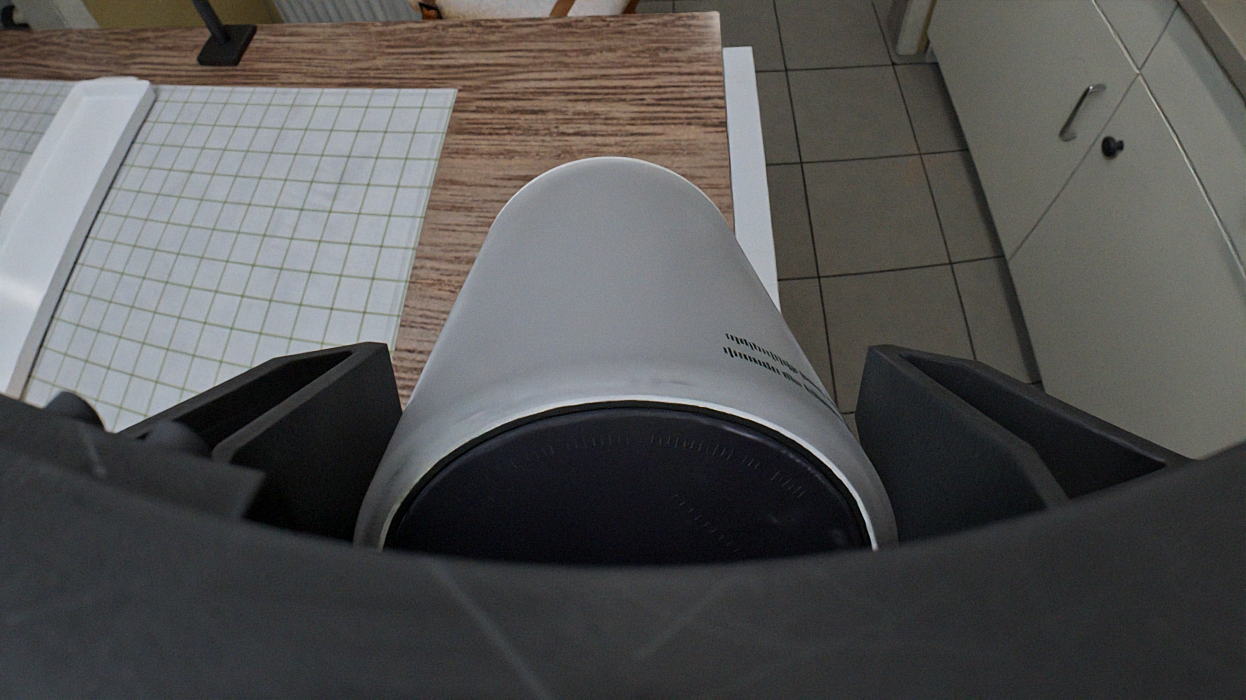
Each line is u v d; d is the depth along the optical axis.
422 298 0.466
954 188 1.503
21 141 0.555
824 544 0.062
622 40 0.675
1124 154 0.861
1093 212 0.936
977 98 1.421
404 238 0.504
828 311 1.294
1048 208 1.091
